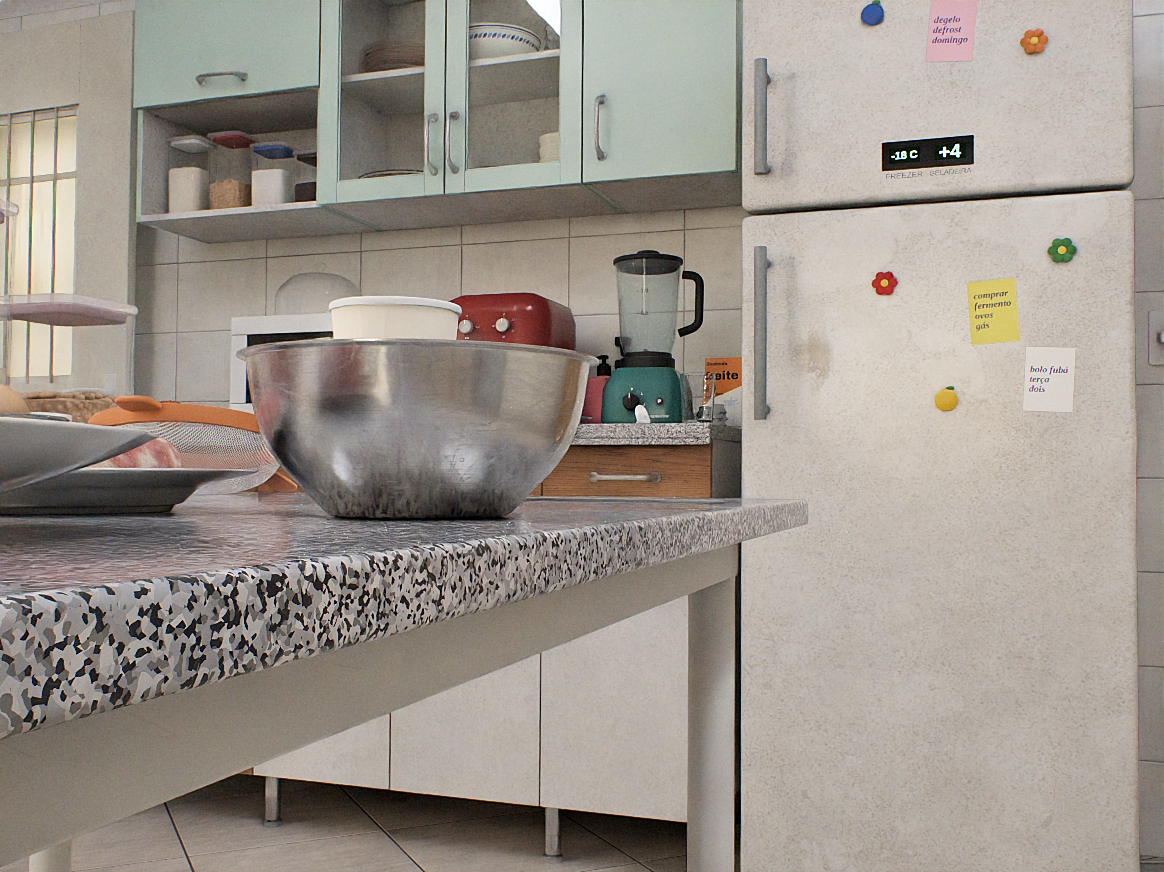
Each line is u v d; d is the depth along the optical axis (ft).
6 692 0.566
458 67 8.794
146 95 9.772
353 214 9.503
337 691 1.165
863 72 6.546
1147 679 8.026
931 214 6.397
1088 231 6.126
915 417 6.392
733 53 8.079
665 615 7.339
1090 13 6.157
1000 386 6.249
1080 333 6.123
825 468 6.547
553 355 1.548
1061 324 6.156
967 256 6.327
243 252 10.645
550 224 9.632
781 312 6.659
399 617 0.947
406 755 7.920
